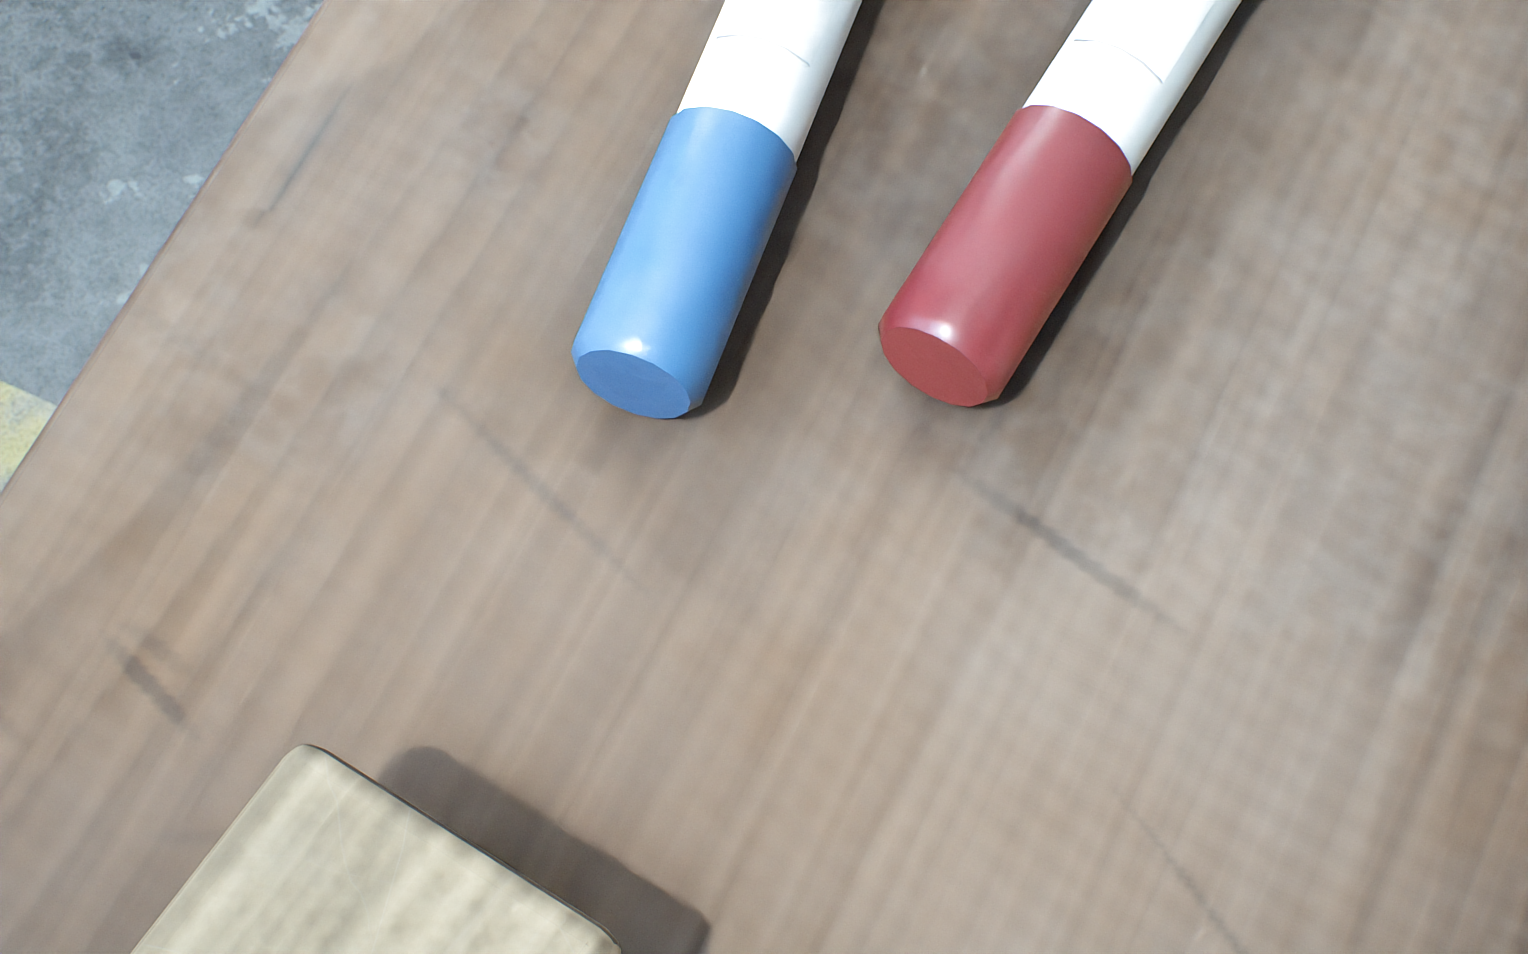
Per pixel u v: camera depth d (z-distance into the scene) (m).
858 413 0.421
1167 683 0.402
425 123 0.443
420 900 0.353
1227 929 0.387
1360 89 0.446
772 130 0.423
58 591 0.408
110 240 1.584
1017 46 0.450
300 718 0.400
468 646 0.405
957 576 0.410
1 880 0.389
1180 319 0.428
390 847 0.356
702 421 0.420
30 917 0.387
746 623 0.406
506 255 0.433
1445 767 0.397
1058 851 0.391
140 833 0.392
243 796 0.395
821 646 0.405
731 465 0.417
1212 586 0.409
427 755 0.398
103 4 1.653
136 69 1.634
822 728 0.399
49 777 0.396
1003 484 0.416
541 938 0.351
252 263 0.432
